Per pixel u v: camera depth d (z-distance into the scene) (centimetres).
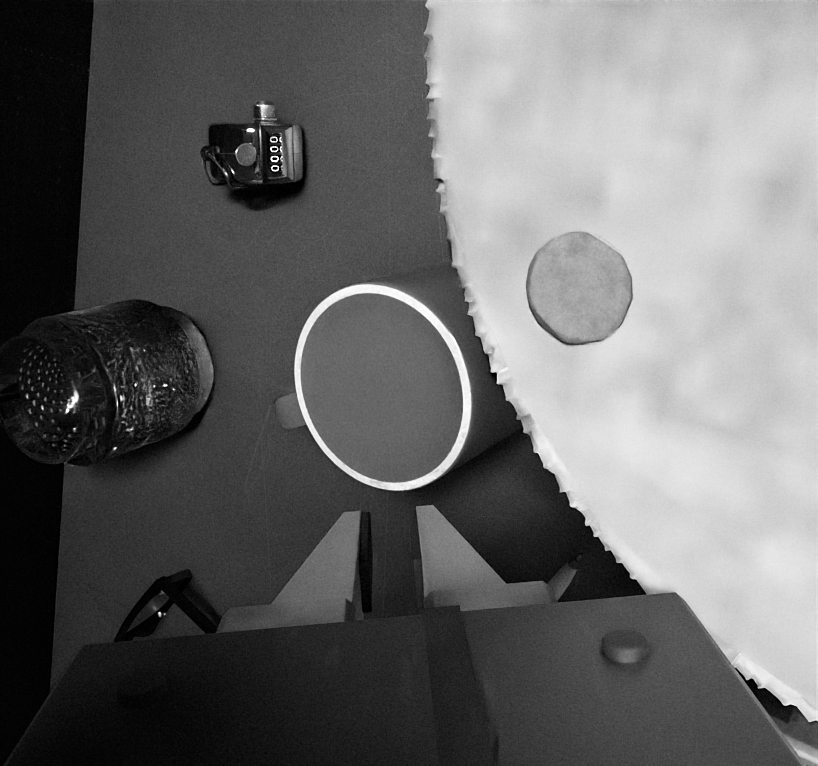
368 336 35.6
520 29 14.4
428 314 33.9
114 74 51.6
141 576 60.1
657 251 14.1
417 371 34.9
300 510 52.3
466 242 15.6
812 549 14.0
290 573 53.8
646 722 11.0
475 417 34.3
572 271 14.7
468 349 34.0
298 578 17.9
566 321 14.9
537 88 14.4
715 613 15.0
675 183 13.8
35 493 213.2
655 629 13.2
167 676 12.5
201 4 47.8
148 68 50.4
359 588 19.4
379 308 35.0
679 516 14.9
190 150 50.3
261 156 43.3
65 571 63.8
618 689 11.7
